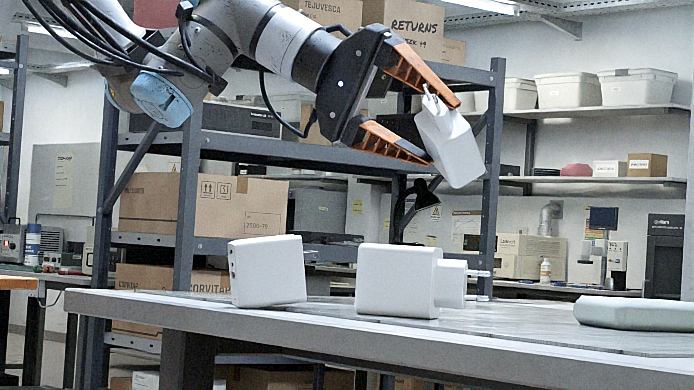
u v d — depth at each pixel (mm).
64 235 7083
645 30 8210
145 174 5400
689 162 1917
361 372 6490
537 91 8635
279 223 5359
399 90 6444
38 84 13963
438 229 9311
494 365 914
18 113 7409
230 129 5312
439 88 1379
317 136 5984
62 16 1363
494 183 5999
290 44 1413
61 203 7126
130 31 1407
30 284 1473
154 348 5254
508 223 8829
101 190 5532
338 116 1422
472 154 1375
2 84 14197
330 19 5597
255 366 5604
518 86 8528
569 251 8430
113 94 1531
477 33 9275
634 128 8221
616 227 7753
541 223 8452
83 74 13281
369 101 9544
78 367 5633
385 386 4974
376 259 1151
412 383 8620
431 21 5893
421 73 1377
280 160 6046
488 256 5983
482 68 9216
